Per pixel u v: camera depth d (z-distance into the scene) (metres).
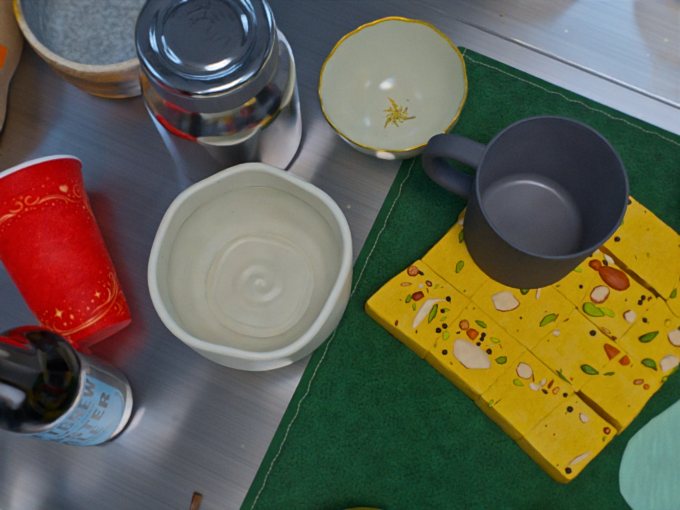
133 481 0.572
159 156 0.631
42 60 0.652
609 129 0.628
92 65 0.577
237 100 0.504
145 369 0.591
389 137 0.619
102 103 0.642
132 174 0.628
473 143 0.507
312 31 0.655
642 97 0.639
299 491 0.566
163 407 0.585
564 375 0.557
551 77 0.644
